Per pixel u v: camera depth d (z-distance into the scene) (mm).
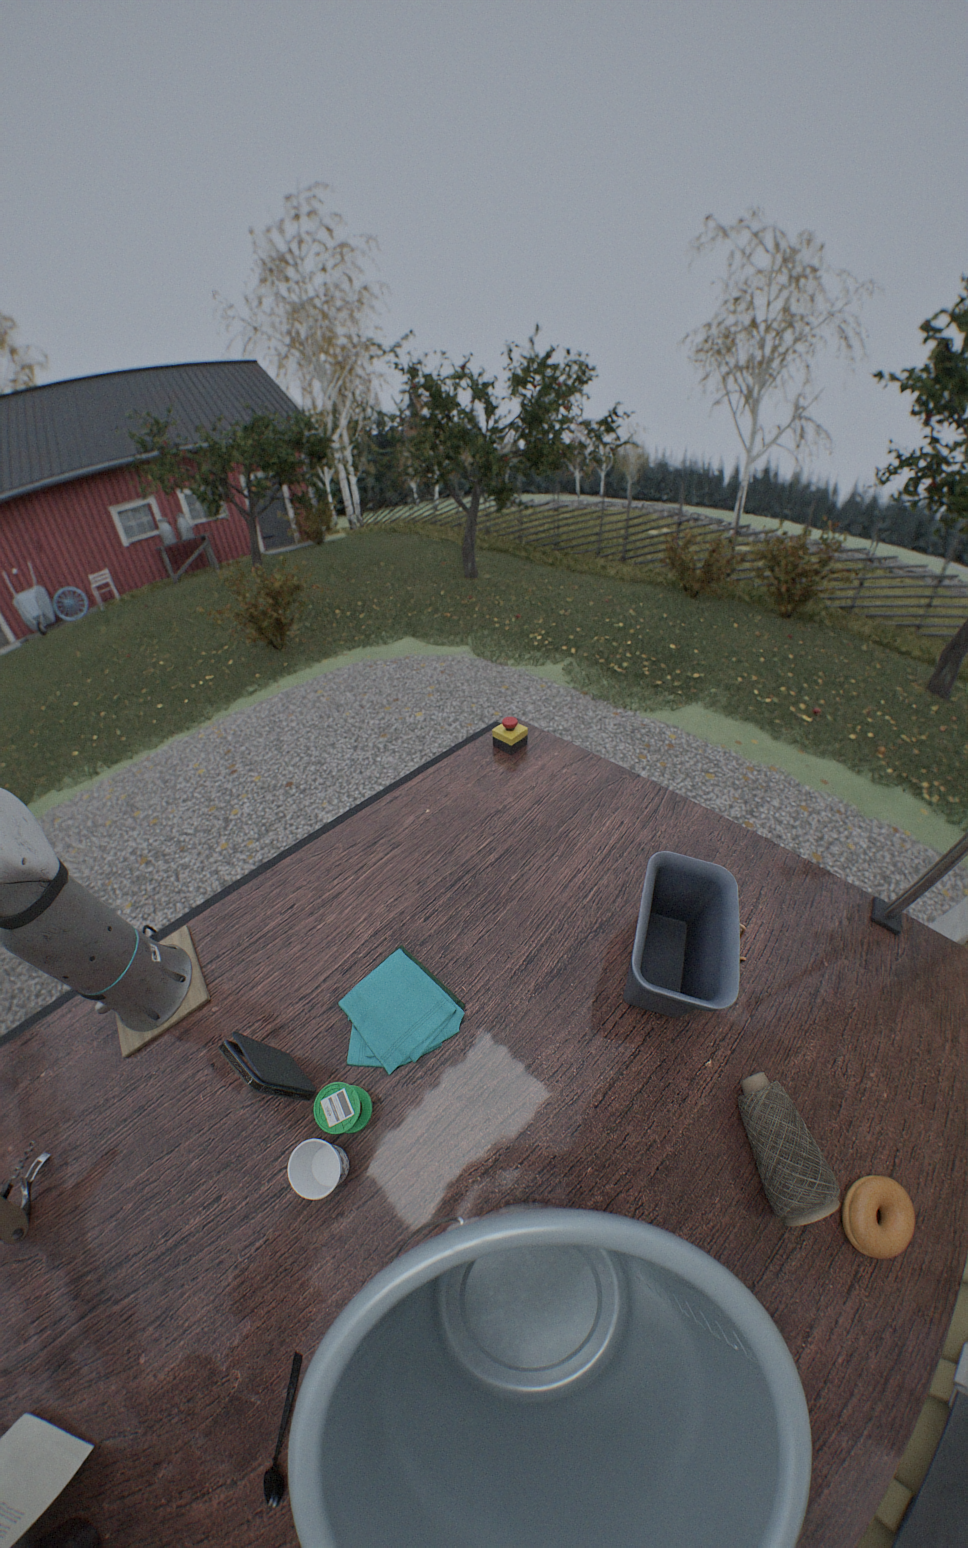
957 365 879
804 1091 319
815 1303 139
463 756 931
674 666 3119
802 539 3912
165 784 2285
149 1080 365
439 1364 145
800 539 4053
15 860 248
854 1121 272
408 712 2791
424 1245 134
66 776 2453
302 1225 259
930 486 1668
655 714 2566
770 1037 383
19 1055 343
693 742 2273
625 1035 423
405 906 607
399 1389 102
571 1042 425
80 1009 428
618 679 2968
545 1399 122
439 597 5463
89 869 1671
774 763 2050
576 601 4984
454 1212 280
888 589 7231
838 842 1524
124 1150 286
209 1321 159
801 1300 147
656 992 358
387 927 577
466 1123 357
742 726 2391
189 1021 442
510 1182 303
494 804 789
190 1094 361
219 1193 273
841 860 1440
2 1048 342
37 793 2245
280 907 610
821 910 513
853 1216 182
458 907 601
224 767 2394
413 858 688
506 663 3413
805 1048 360
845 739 2133
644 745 2278
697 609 4731
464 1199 290
